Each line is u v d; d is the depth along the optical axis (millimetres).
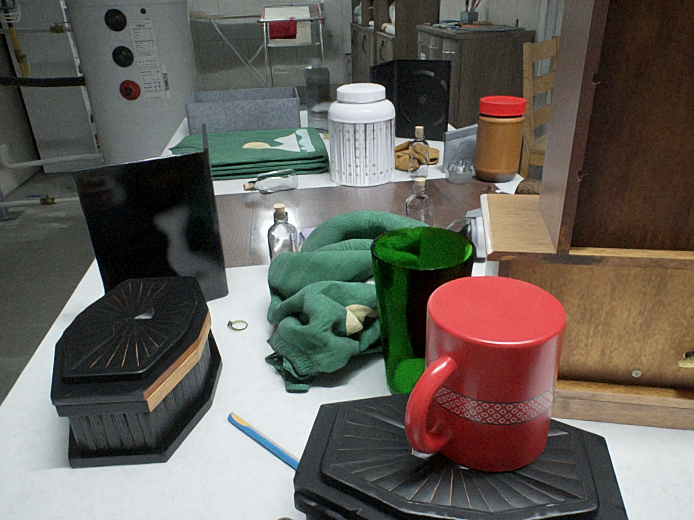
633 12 360
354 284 552
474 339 303
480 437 328
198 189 637
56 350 485
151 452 458
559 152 433
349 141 1048
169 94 2919
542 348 303
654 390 475
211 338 605
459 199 1000
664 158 396
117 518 415
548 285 454
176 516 415
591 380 487
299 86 7362
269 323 649
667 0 355
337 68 7343
